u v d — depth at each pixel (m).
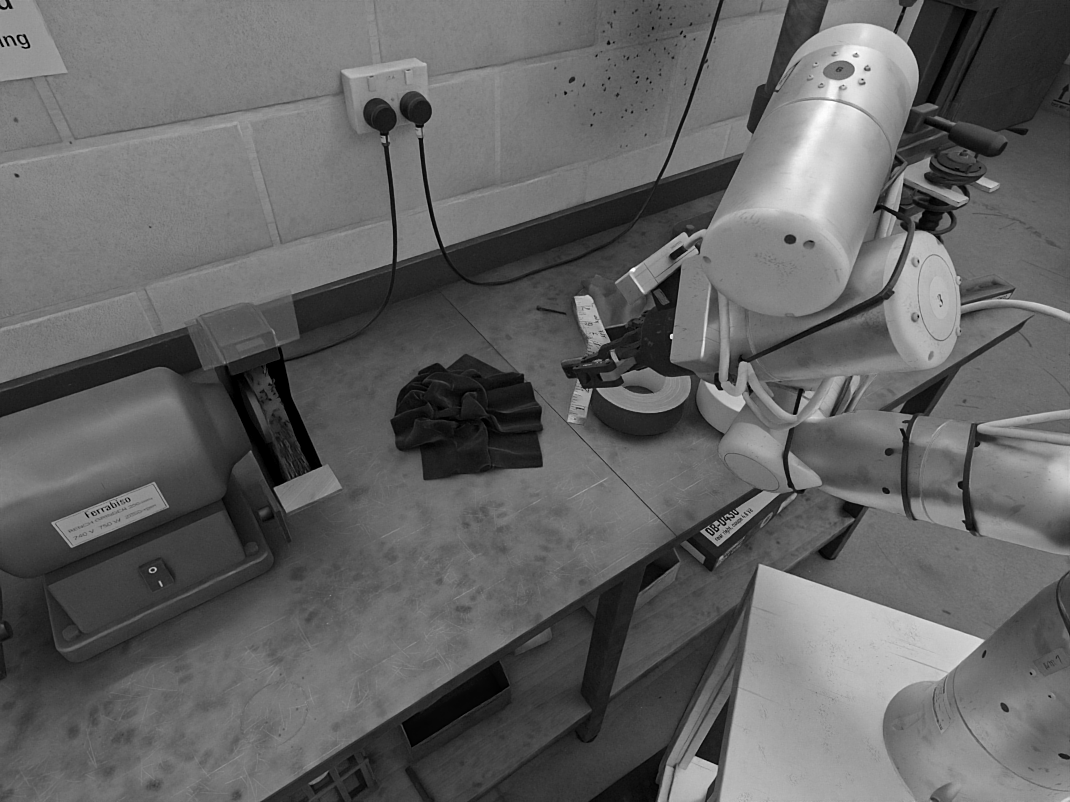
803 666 0.782
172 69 0.818
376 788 1.222
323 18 0.878
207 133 0.881
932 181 1.572
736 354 0.551
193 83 0.839
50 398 0.950
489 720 1.320
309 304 1.097
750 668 0.777
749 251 0.445
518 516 0.877
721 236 0.448
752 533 1.635
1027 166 3.694
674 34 1.230
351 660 0.733
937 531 1.932
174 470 0.654
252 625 0.757
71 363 0.949
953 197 1.529
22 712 0.685
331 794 1.220
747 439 0.764
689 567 1.584
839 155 0.438
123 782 0.644
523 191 1.242
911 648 0.804
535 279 1.267
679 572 1.573
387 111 0.930
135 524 0.662
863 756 0.715
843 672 0.779
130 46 0.782
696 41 1.266
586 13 1.096
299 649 0.740
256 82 0.878
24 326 0.896
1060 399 2.355
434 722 1.311
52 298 0.895
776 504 1.653
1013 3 3.274
